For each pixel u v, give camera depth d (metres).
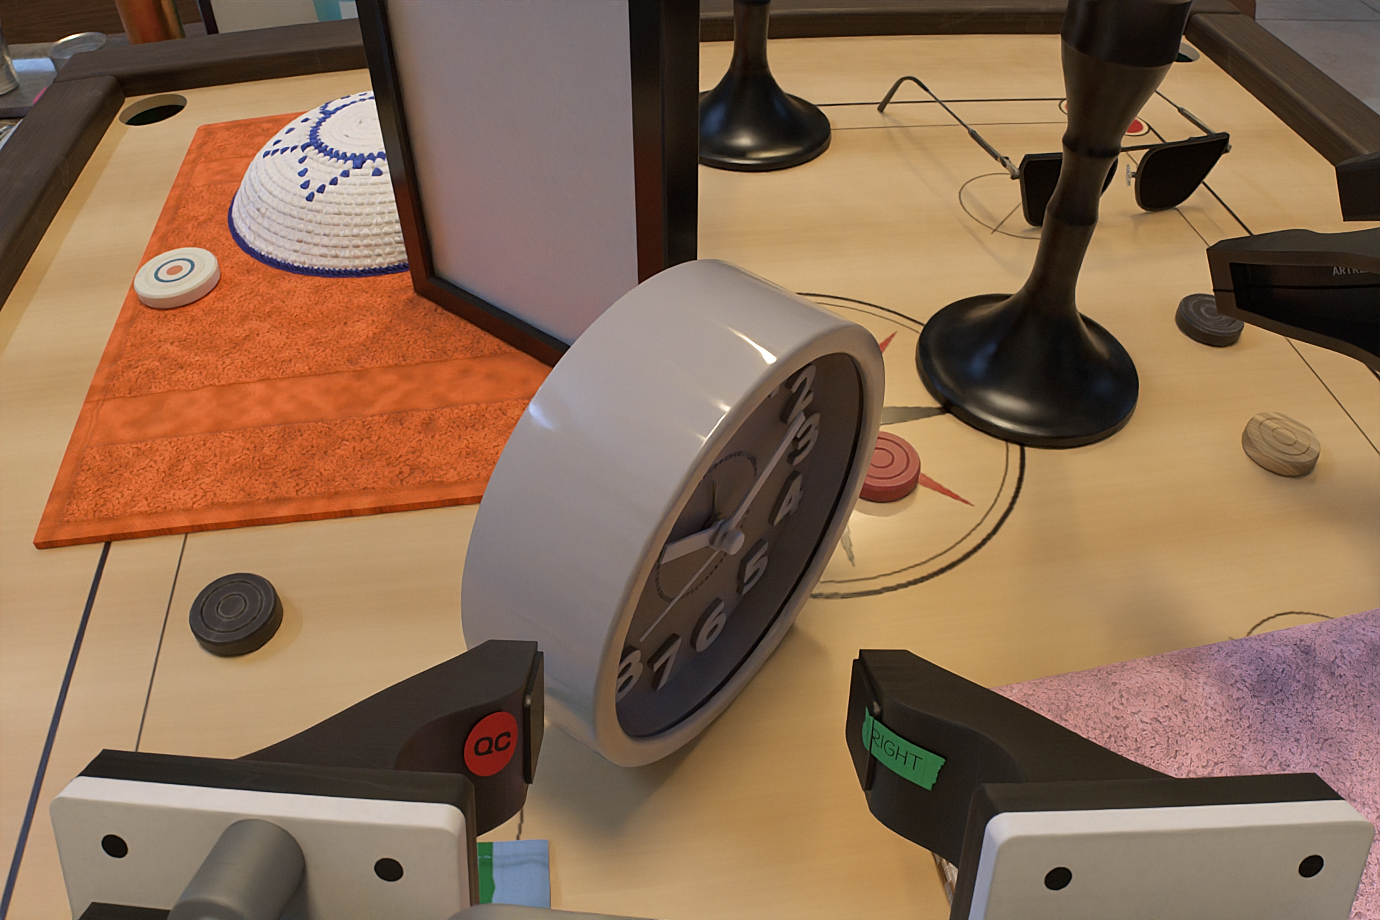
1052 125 0.572
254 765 0.103
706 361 0.220
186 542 0.357
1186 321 0.430
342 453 0.382
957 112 0.581
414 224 0.418
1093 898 0.097
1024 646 0.322
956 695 0.151
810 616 0.332
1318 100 0.566
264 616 0.324
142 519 0.360
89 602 0.338
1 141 1.066
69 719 0.305
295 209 0.463
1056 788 0.103
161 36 1.153
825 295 0.453
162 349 0.429
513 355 0.421
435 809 0.097
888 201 0.510
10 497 0.374
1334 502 0.362
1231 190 0.523
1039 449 0.384
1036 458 0.381
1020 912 0.097
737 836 0.279
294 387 0.409
